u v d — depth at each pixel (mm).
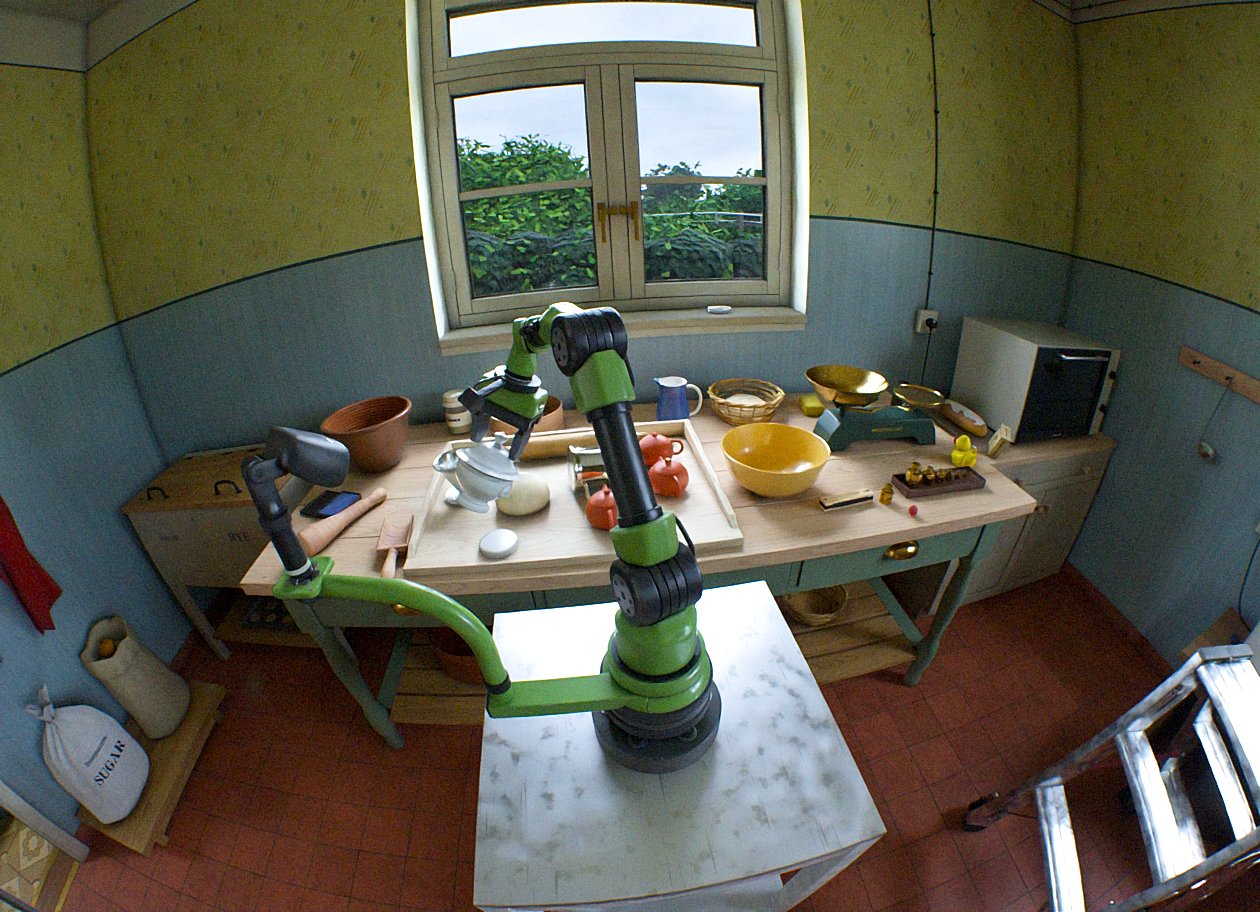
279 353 1383
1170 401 1029
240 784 1028
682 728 519
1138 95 785
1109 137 1006
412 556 878
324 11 886
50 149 691
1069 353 1113
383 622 967
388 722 1189
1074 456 1249
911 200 1314
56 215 810
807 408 1405
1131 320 1166
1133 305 1141
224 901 668
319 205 1185
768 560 884
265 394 1442
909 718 1226
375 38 966
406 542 902
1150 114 773
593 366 450
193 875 699
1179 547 991
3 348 681
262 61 922
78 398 1033
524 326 609
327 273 1288
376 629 1726
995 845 773
